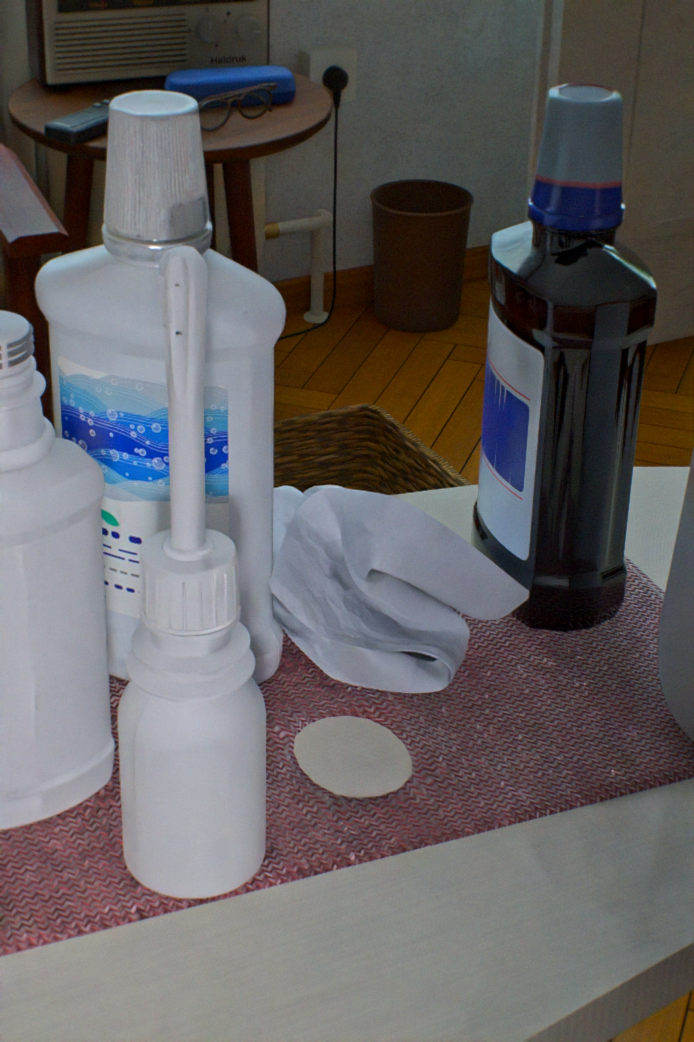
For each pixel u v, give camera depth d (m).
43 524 0.600
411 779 0.678
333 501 0.732
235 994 0.583
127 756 0.602
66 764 0.651
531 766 0.686
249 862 0.621
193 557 0.573
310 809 0.661
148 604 0.579
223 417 0.668
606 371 0.709
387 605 0.752
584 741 0.700
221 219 2.892
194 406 0.552
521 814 0.662
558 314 0.696
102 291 0.655
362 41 3.030
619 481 0.740
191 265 0.530
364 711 0.713
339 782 0.676
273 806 0.662
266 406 0.676
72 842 0.643
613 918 0.617
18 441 0.588
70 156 2.362
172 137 0.633
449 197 3.148
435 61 3.108
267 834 0.649
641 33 2.788
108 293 0.654
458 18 3.092
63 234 1.900
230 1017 0.574
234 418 0.670
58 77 2.365
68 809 0.658
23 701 0.628
